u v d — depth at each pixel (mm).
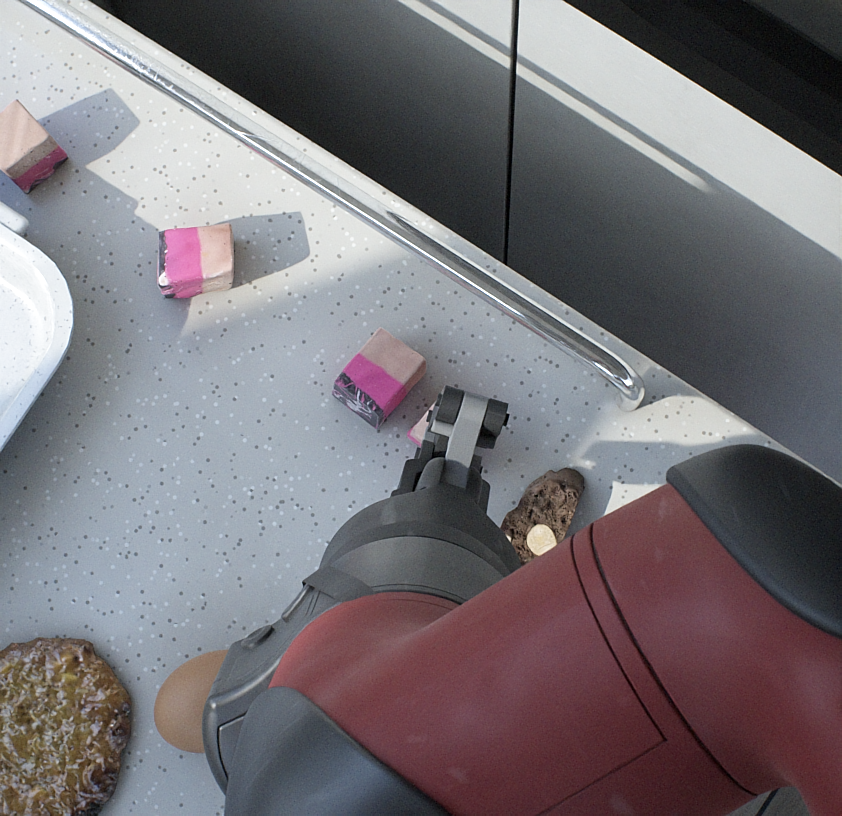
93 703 894
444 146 1290
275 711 547
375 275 929
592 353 868
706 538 494
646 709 489
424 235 879
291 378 923
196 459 920
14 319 926
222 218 935
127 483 919
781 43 849
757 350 1270
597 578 501
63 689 895
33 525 918
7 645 910
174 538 915
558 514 896
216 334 928
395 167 1434
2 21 954
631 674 488
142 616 910
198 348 927
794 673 466
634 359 919
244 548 913
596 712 491
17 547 917
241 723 628
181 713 862
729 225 1064
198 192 938
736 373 1363
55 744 891
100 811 894
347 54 1227
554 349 921
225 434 921
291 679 573
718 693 481
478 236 1474
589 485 911
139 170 940
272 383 923
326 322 926
